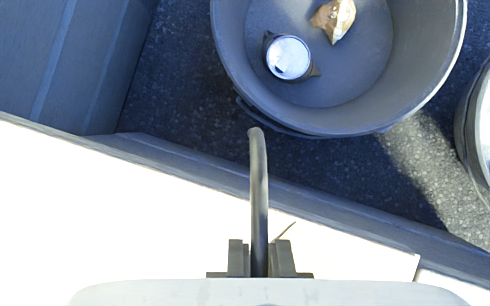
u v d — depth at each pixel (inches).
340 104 43.52
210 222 14.19
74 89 30.29
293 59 40.82
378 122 35.04
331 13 42.25
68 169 14.15
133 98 43.71
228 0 37.22
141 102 43.72
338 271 14.23
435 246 31.37
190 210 14.18
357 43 43.49
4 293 14.18
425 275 14.25
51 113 27.95
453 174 43.96
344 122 37.01
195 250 14.20
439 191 43.97
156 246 14.19
